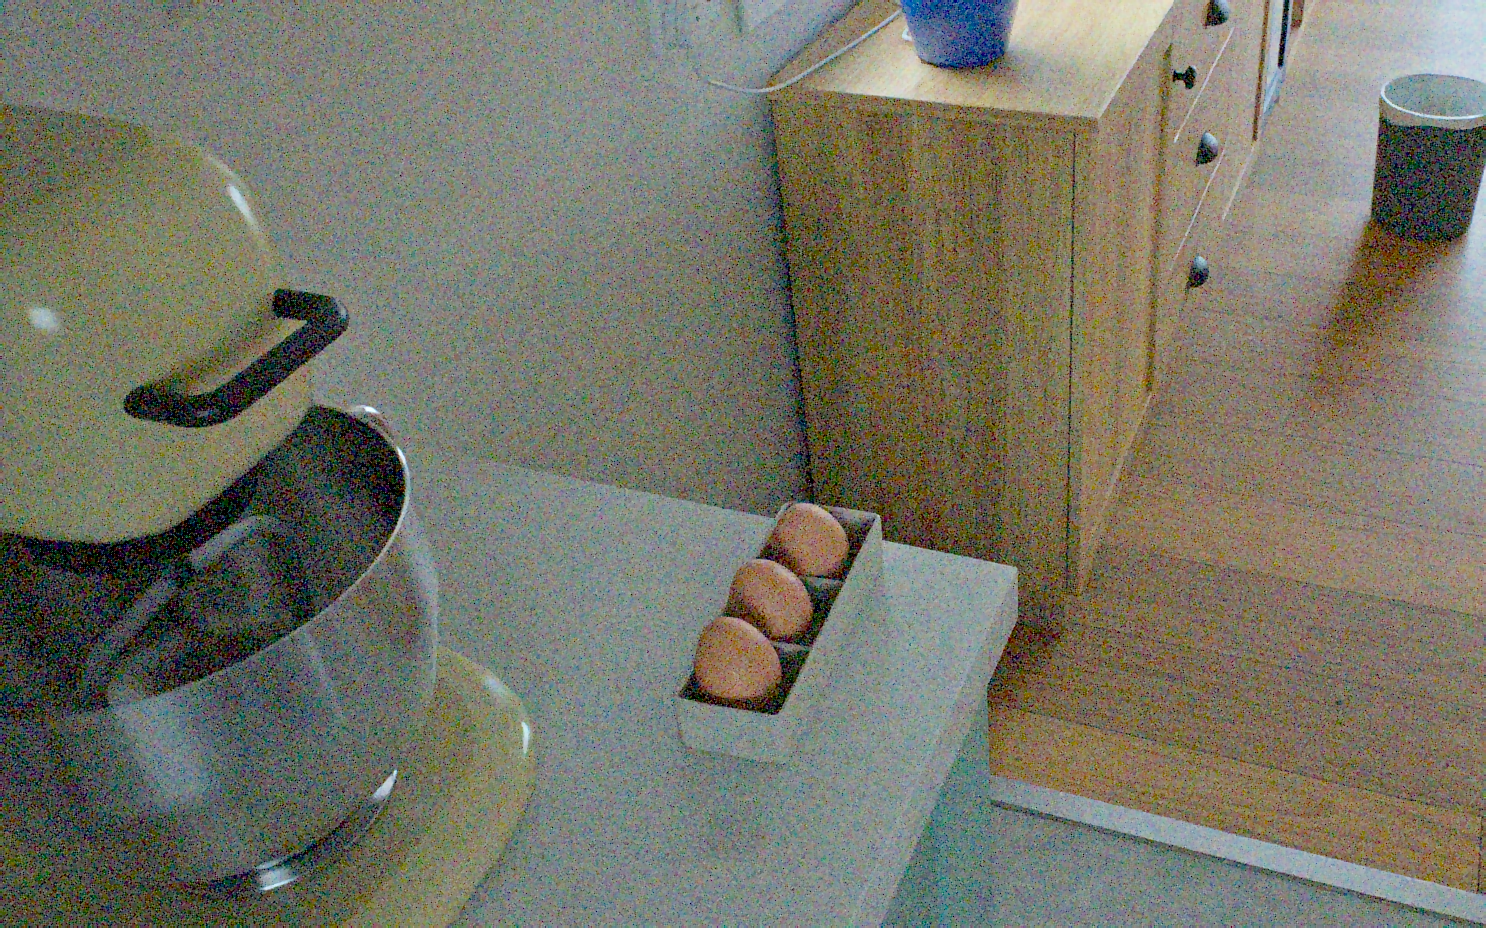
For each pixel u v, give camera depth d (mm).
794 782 710
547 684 772
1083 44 1836
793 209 1866
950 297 1859
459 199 1276
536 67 1352
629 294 1579
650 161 1575
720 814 695
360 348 1186
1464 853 1771
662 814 696
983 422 1952
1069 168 1701
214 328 499
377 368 1209
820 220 1861
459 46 1242
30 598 639
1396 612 2127
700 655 718
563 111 1404
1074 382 1868
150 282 473
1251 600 2160
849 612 787
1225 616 2133
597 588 835
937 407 1965
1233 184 3010
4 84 848
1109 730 1957
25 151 498
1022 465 1970
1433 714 1960
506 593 834
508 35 1304
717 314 1787
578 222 1461
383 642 568
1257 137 3207
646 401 1653
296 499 687
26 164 489
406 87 1187
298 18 1065
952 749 762
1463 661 2040
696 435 1786
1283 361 2696
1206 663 2055
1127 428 2272
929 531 2096
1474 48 3956
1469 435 2483
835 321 1943
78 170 483
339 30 1106
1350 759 1900
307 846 632
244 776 535
